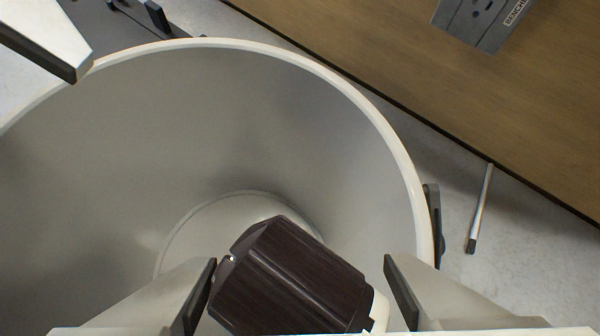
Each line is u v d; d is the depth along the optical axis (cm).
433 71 43.0
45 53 7.4
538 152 41.7
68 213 24.5
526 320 7.1
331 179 29.8
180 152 31.9
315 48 55.0
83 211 25.9
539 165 43.0
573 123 36.0
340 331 8.2
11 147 19.4
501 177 46.5
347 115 22.4
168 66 23.6
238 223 40.9
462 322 7.1
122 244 31.3
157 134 28.5
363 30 45.5
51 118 20.9
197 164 34.8
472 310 7.7
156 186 33.1
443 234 42.1
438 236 18.9
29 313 20.2
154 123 27.4
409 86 47.7
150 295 8.5
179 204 38.1
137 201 31.8
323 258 9.4
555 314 38.2
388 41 44.1
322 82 22.2
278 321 8.2
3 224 19.6
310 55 56.0
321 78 21.9
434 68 42.5
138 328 7.0
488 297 38.7
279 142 31.6
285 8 52.5
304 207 40.3
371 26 44.1
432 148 48.3
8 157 19.4
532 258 41.2
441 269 40.0
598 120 34.0
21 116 19.3
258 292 8.3
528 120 39.3
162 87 24.9
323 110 24.2
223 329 35.3
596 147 36.3
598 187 39.7
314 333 8.1
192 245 39.4
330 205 33.0
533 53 33.3
